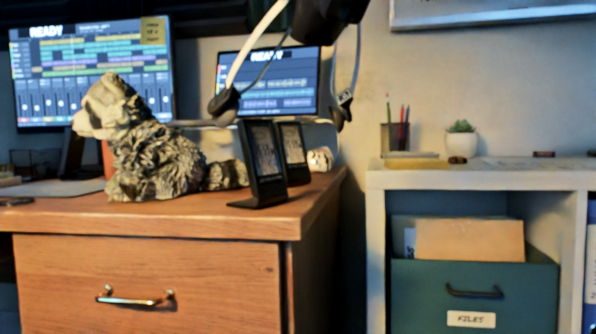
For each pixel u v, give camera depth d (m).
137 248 0.547
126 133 0.615
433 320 0.806
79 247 0.565
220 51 1.158
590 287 0.743
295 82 1.076
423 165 0.774
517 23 1.060
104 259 0.559
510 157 1.018
